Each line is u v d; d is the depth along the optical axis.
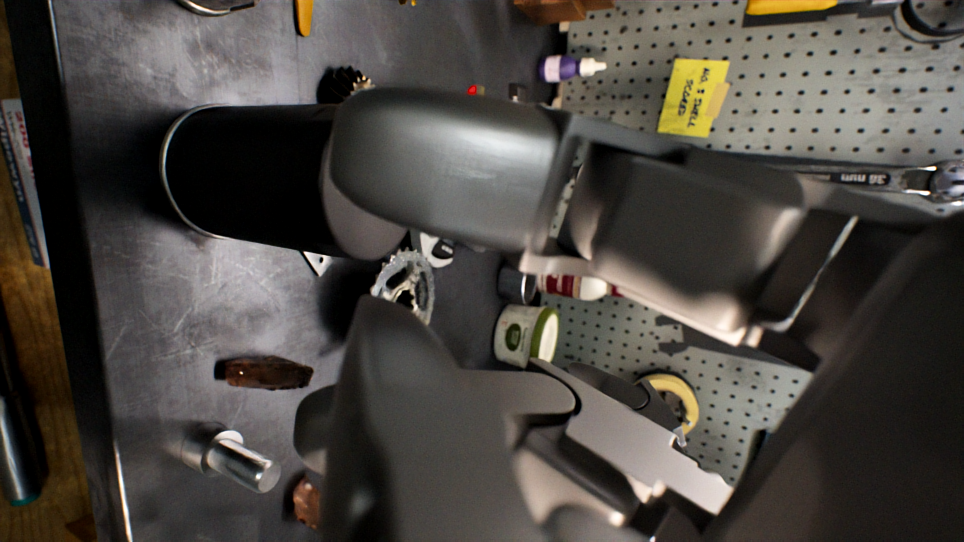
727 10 0.659
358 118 0.063
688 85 0.699
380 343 0.052
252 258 0.312
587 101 0.774
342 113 0.064
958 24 0.554
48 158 0.224
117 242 0.237
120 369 0.249
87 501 0.885
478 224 0.068
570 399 0.100
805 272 0.073
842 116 0.621
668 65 0.707
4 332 0.735
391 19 0.398
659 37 0.706
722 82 0.677
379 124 0.062
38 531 0.821
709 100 0.689
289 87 0.316
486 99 0.069
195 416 0.293
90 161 0.221
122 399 0.252
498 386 0.097
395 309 0.064
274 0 0.295
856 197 0.060
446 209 0.066
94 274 0.230
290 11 0.306
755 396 0.738
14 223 0.724
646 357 0.809
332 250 0.210
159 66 0.241
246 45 0.283
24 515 0.798
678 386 0.744
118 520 0.269
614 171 0.074
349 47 0.359
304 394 0.378
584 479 0.083
